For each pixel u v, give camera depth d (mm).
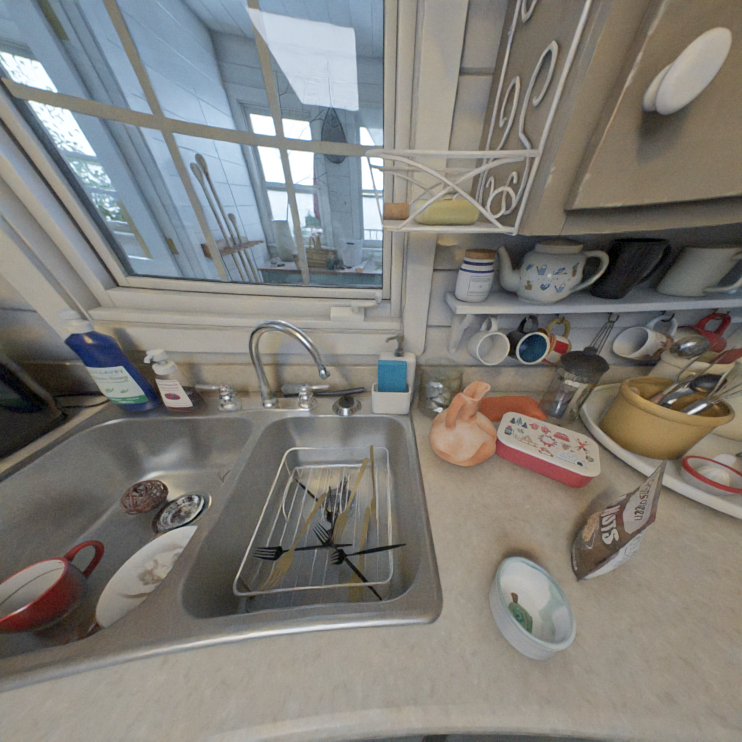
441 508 511
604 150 289
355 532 655
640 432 595
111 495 709
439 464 596
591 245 629
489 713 328
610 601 415
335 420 725
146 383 683
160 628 376
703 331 707
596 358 628
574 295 645
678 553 478
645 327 713
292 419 715
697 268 593
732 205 344
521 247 620
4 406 586
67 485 633
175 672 349
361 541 614
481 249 574
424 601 394
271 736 314
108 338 617
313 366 759
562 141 297
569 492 554
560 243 531
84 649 368
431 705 328
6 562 561
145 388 683
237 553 546
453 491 541
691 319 732
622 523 365
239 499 554
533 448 567
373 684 337
